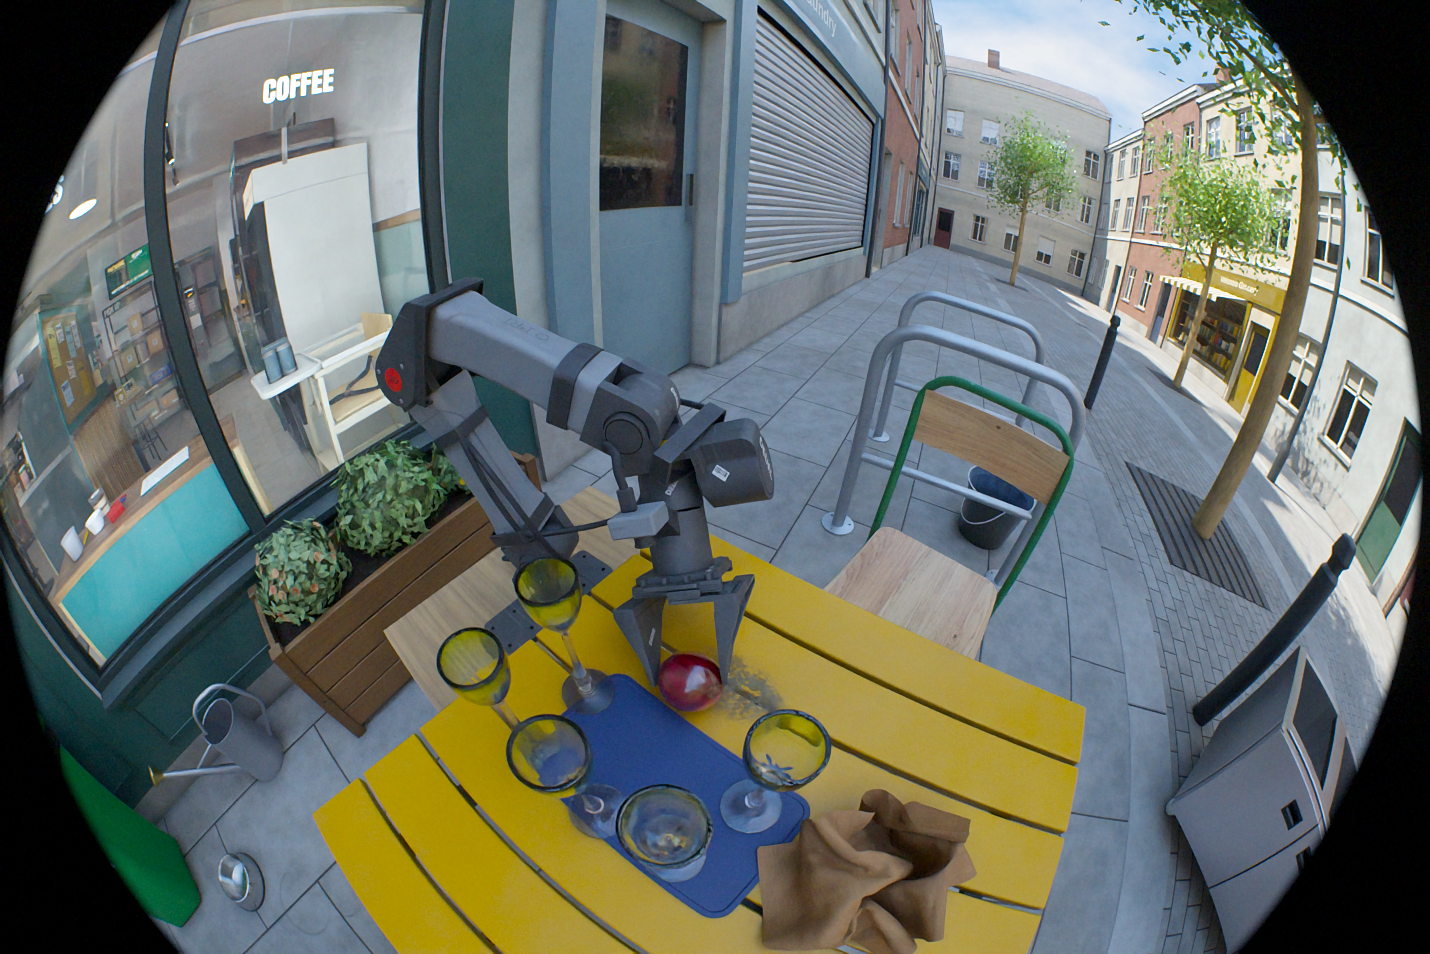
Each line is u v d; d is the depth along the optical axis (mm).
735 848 268
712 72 1779
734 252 2535
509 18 752
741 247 2589
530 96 1010
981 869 222
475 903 196
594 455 2004
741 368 2889
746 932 205
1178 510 1796
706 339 2783
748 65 1826
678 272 2437
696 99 1902
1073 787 261
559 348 354
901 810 247
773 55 2135
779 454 2069
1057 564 1483
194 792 388
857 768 327
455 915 182
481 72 815
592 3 901
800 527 1668
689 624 464
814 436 2219
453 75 750
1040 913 459
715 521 1680
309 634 676
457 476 1090
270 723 730
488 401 1439
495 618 541
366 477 840
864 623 467
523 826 266
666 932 204
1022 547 1286
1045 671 1082
